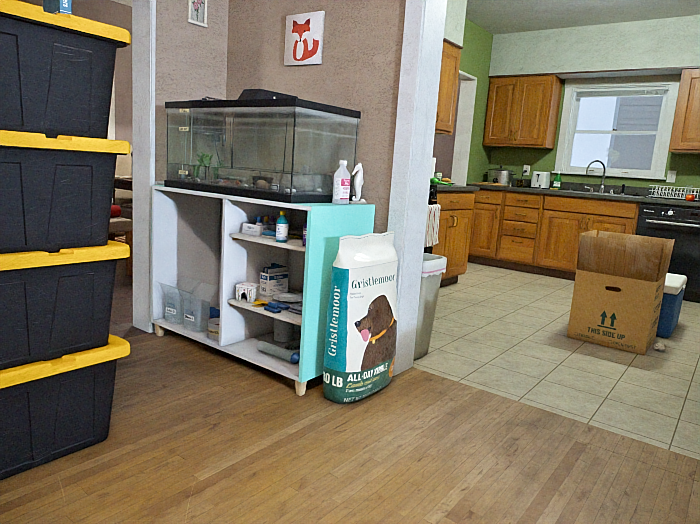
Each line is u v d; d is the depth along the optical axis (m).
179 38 2.885
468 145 5.932
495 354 3.065
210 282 3.245
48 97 1.545
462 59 5.499
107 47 1.641
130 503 1.548
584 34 5.415
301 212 2.816
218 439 1.933
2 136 1.428
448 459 1.906
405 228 2.513
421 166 2.532
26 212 1.541
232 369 2.582
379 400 2.351
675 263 4.866
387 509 1.603
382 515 1.573
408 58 2.399
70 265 1.652
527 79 5.798
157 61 2.804
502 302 4.346
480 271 5.678
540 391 2.576
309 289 2.241
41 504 1.517
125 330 3.032
